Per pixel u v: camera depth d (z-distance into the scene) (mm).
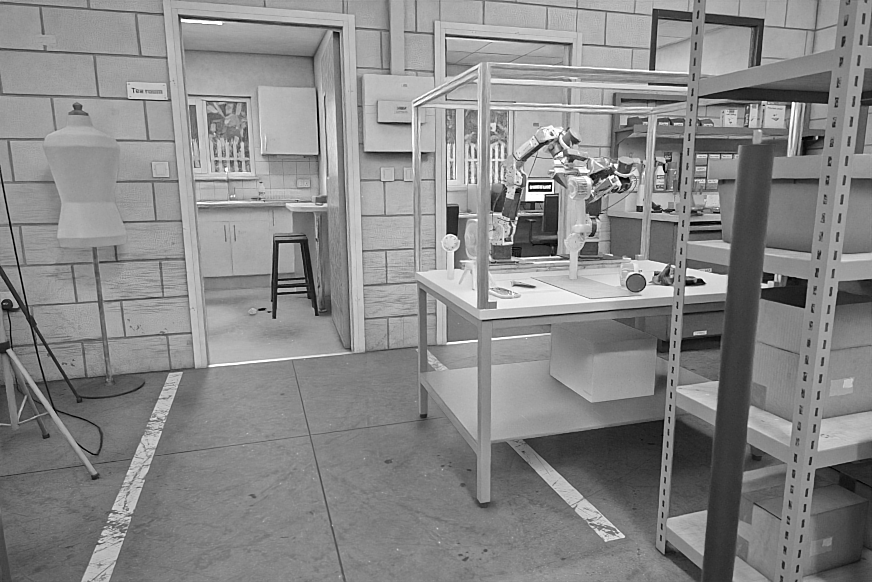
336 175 3822
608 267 2755
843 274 1221
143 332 3449
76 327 3336
